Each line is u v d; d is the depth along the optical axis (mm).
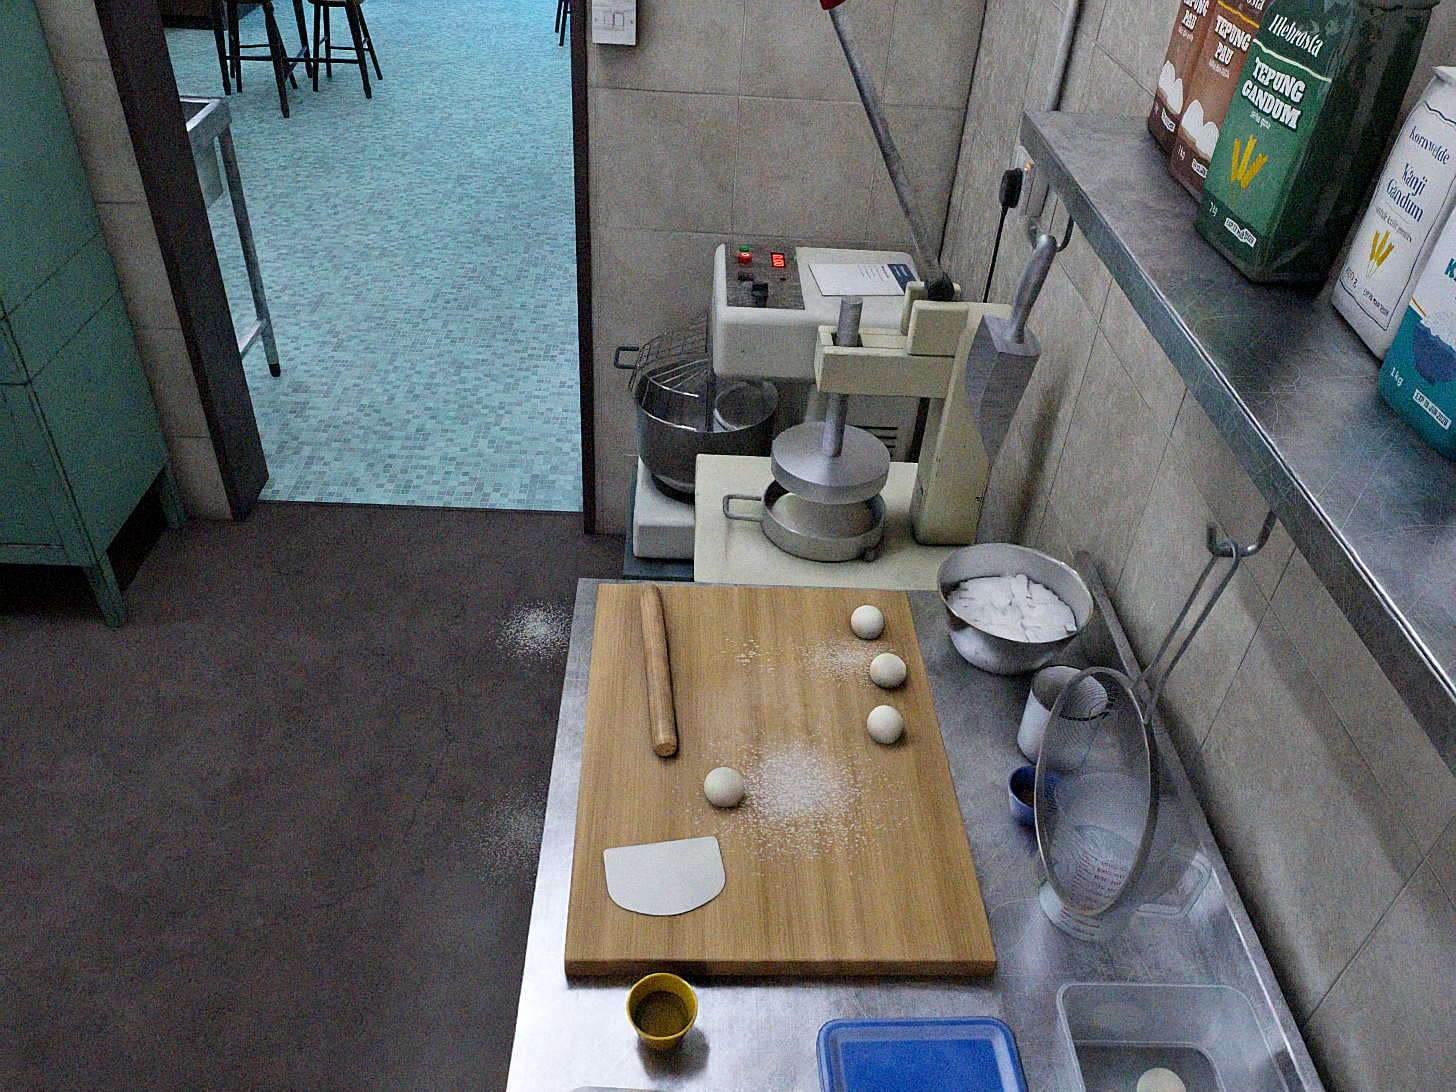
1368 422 652
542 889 1146
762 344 2153
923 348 1641
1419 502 587
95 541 2485
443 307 4025
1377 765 916
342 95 5886
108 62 2261
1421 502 587
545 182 5066
